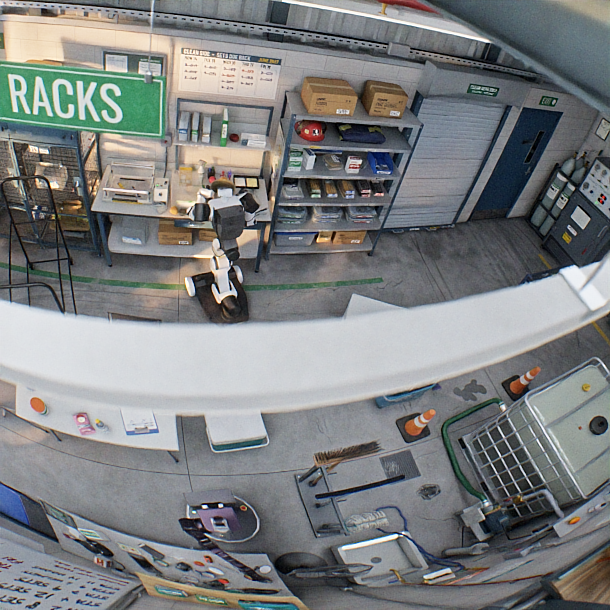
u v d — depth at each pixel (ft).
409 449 7.961
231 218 9.176
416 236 16.969
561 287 1.552
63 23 9.232
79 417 4.645
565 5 1.947
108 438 4.620
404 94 12.382
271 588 1.641
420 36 13.415
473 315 1.334
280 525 5.075
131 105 3.758
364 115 12.205
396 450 7.899
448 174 16.355
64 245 9.870
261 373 0.952
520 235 18.622
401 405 9.354
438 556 4.182
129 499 4.233
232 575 1.870
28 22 8.779
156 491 4.930
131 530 2.972
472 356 1.187
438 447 8.085
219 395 0.851
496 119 15.739
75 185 9.639
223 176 12.923
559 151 18.487
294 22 11.981
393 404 9.103
